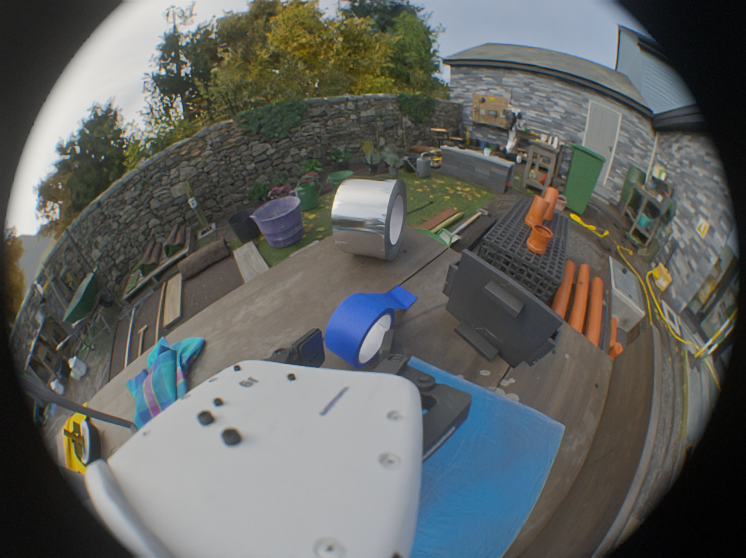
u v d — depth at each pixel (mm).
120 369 825
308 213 2222
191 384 190
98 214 1095
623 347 903
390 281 304
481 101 4149
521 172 3323
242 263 1614
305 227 2018
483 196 2345
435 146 4875
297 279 322
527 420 142
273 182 2707
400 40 4840
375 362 219
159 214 1890
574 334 198
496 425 148
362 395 68
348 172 2453
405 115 3830
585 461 76
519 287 152
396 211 338
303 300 290
